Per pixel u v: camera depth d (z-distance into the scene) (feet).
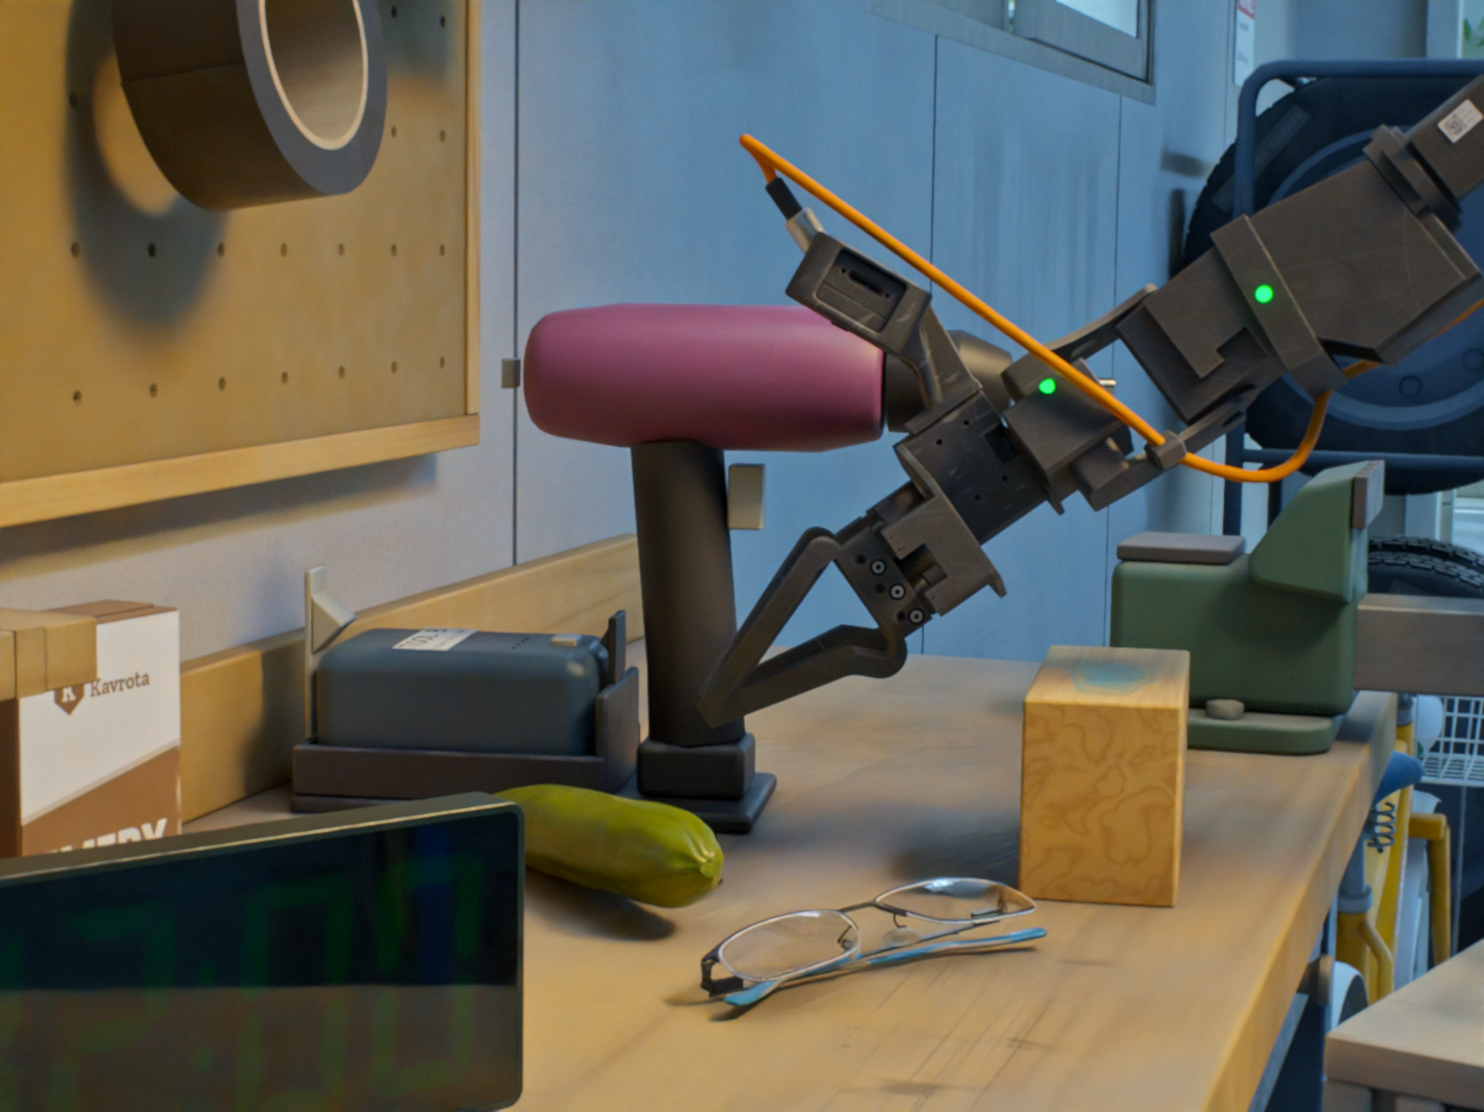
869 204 6.705
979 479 3.129
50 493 3.032
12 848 2.628
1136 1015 2.638
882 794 3.673
